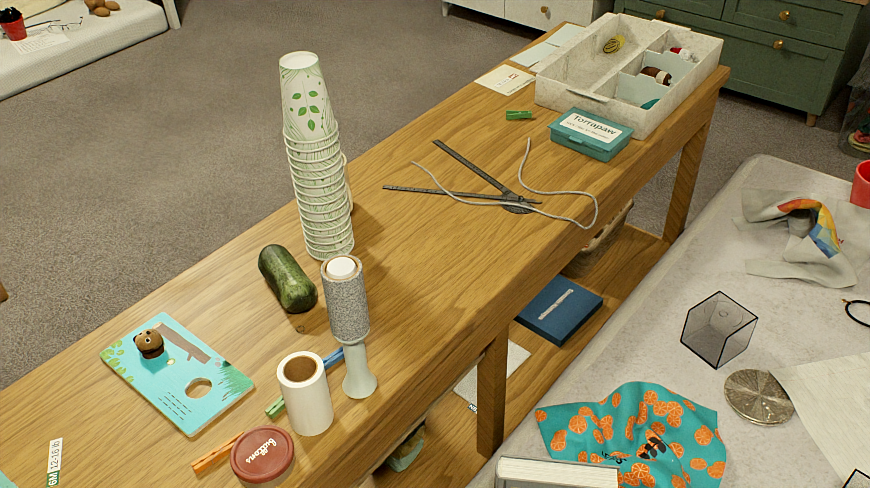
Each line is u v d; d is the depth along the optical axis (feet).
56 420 3.158
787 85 8.846
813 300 4.262
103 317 6.988
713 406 3.728
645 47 5.558
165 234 7.896
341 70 10.583
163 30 11.652
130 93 10.255
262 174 8.684
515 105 5.012
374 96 9.991
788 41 8.542
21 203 8.395
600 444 3.511
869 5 8.207
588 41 5.305
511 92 5.141
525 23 10.696
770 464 3.473
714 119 9.276
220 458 2.983
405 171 4.466
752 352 3.985
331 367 3.327
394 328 3.495
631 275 6.065
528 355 5.445
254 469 2.837
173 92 10.241
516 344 5.530
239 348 3.431
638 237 6.422
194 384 3.280
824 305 4.230
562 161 4.493
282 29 11.678
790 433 3.597
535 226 4.033
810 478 3.413
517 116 4.860
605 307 5.800
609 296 5.890
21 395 3.267
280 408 3.140
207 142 9.247
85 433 3.103
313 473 2.941
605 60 5.429
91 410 3.192
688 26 9.244
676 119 4.814
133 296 7.191
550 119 4.862
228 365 3.323
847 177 8.275
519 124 4.828
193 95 10.161
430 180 4.388
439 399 3.867
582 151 4.530
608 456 3.475
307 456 2.982
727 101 9.593
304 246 3.968
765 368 3.900
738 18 8.768
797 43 8.491
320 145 3.415
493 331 3.849
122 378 3.319
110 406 3.204
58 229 8.018
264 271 3.674
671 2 9.192
